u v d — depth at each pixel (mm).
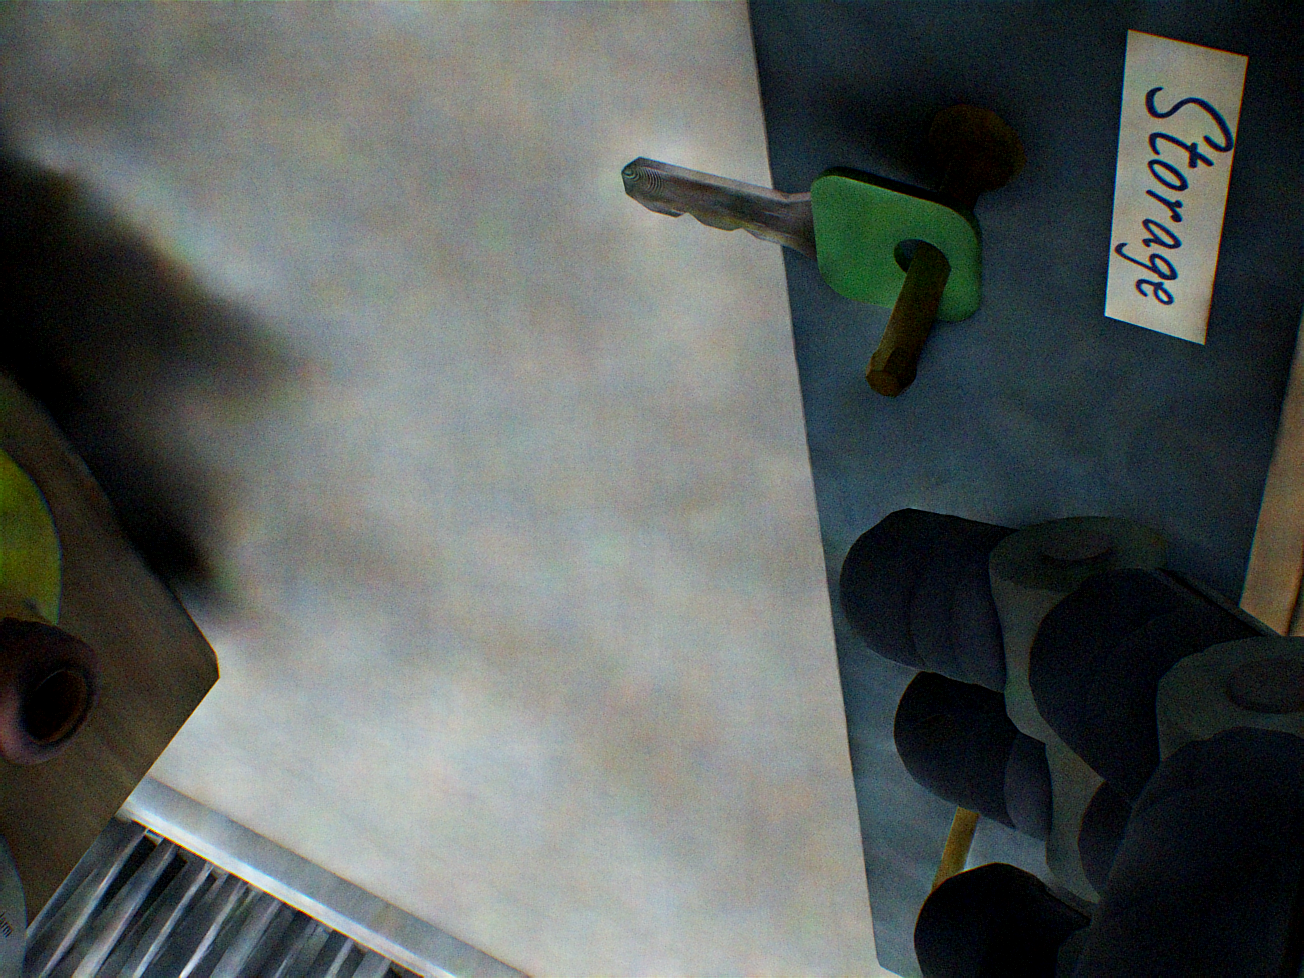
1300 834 83
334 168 344
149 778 910
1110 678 104
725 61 262
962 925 137
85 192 410
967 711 134
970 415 278
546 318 346
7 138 409
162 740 582
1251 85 201
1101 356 251
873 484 309
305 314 400
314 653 598
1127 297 238
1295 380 175
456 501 438
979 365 267
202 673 589
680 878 582
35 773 532
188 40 335
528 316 349
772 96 244
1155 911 80
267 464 484
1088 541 117
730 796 499
